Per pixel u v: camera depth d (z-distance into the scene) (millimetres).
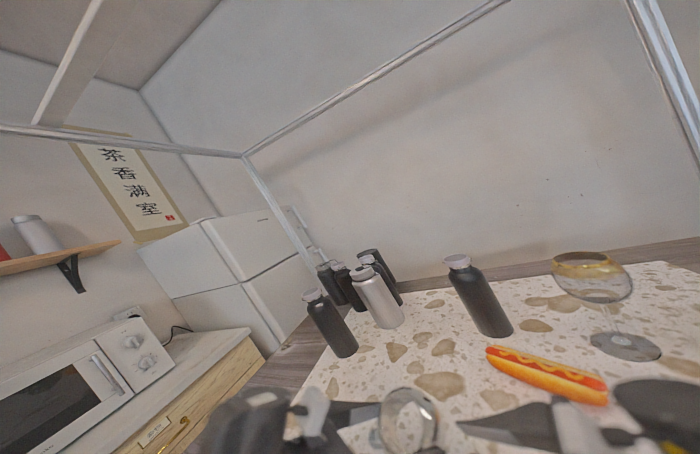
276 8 1089
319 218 1361
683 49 710
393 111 1047
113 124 1317
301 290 1096
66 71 392
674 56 486
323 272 885
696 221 814
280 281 1011
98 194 1106
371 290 609
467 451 300
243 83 1268
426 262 1211
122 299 1003
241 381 793
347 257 1375
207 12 1202
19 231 783
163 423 592
